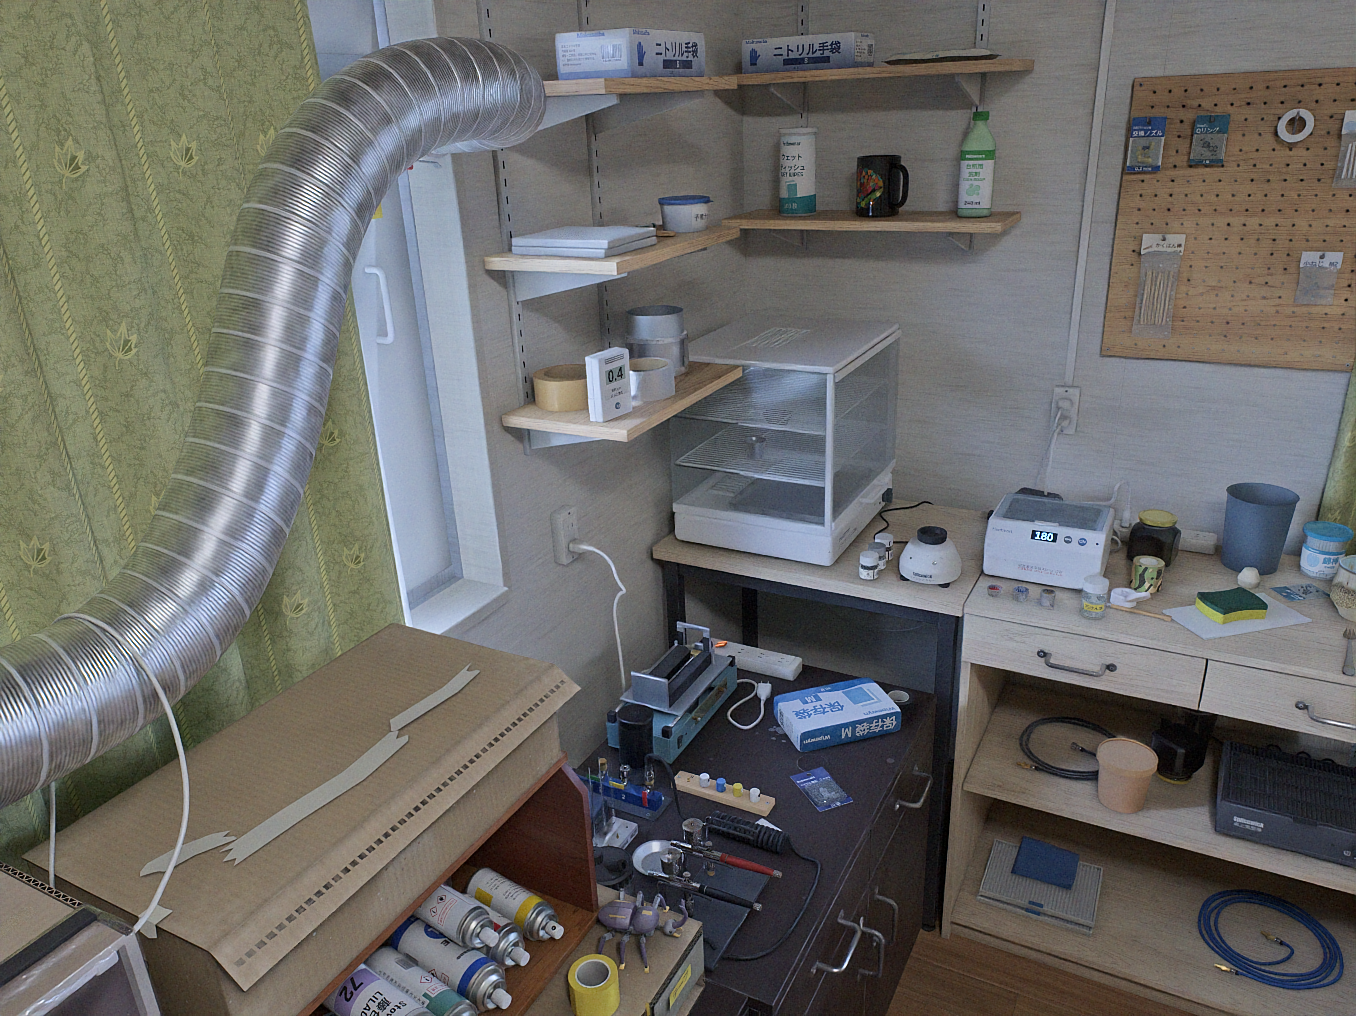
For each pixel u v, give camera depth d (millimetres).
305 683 1082
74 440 943
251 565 792
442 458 1606
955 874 2030
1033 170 1946
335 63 1316
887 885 1701
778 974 1268
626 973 1149
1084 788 1908
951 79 1957
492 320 1535
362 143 864
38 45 846
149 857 838
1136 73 1810
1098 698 2176
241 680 1088
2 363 832
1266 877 2112
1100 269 1952
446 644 1148
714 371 1759
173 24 937
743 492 2084
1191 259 1856
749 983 1257
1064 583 1792
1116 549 1940
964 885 2125
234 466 789
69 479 893
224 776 936
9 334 829
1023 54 1884
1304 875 1686
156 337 945
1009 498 1921
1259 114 1730
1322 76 1672
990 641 1772
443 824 968
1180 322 1901
